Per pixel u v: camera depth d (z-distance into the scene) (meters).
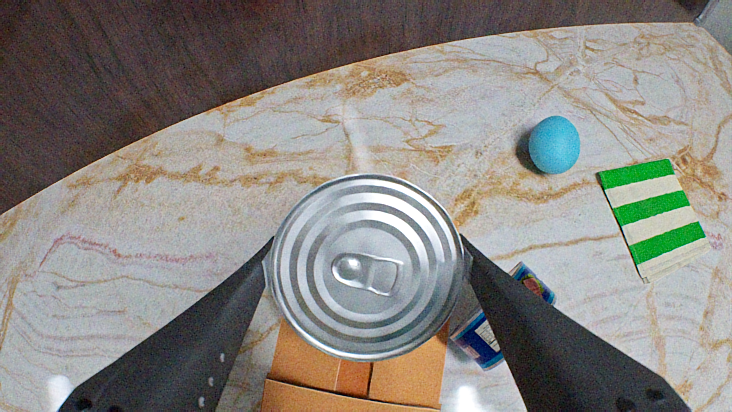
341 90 0.428
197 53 0.344
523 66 0.448
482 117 0.405
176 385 0.068
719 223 0.335
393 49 0.451
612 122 0.405
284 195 0.365
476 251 0.147
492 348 0.229
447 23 0.435
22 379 0.267
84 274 0.329
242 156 0.389
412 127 0.399
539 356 0.080
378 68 0.445
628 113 0.413
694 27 0.556
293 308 0.151
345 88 0.429
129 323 0.306
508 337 0.101
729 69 0.492
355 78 0.437
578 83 0.436
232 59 0.373
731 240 0.323
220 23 0.324
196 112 0.418
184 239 0.346
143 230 0.352
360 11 0.378
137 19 0.273
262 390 0.282
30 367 0.275
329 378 0.280
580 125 0.401
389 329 0.154
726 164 0.377
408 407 0.262
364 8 0.376
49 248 0.344
